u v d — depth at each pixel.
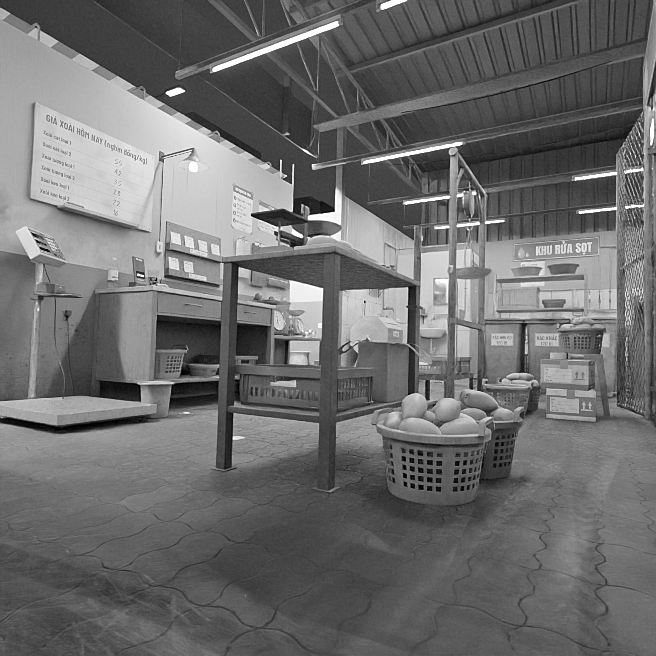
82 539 1.005
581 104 7.301
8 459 1.672
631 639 0.700
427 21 5.968
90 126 3.210
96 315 3.213
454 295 3.285
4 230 2.744
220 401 1.621
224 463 1.599
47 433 2.173
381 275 1.820
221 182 4.332
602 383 3.450
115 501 1.254
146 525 1.093
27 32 3.053
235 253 4.501
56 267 3.007
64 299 3.053
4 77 2.744
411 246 8.930
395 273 1.840
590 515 1.247
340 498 1.333
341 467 1.689
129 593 0.791
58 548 0.957
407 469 1.318
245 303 3.705
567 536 1.096
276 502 1.283
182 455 1.807
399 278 1.884
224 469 1.599
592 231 8.171
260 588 0.820
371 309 7.340
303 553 0.965
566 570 0.921
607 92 7.020
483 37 6.132
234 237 4.488
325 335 1.424
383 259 7.756
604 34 5.927
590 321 3.601
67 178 3.049
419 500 1.305
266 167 5.224
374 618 0.737
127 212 3.440
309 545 1.006
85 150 3.157
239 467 1.649
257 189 4.792
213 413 2.986
